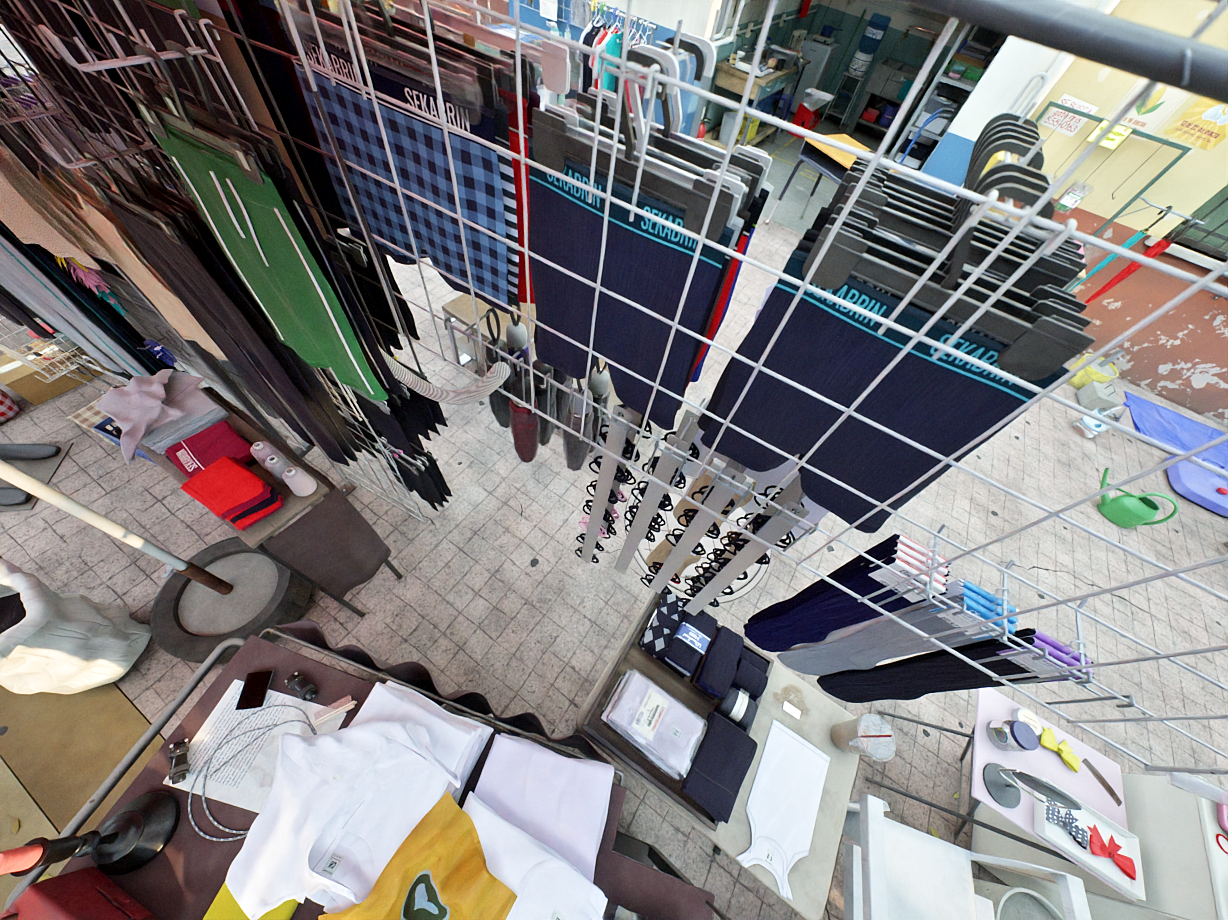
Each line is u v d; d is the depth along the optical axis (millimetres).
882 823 1201
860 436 490
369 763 882
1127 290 3445
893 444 472
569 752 1104
